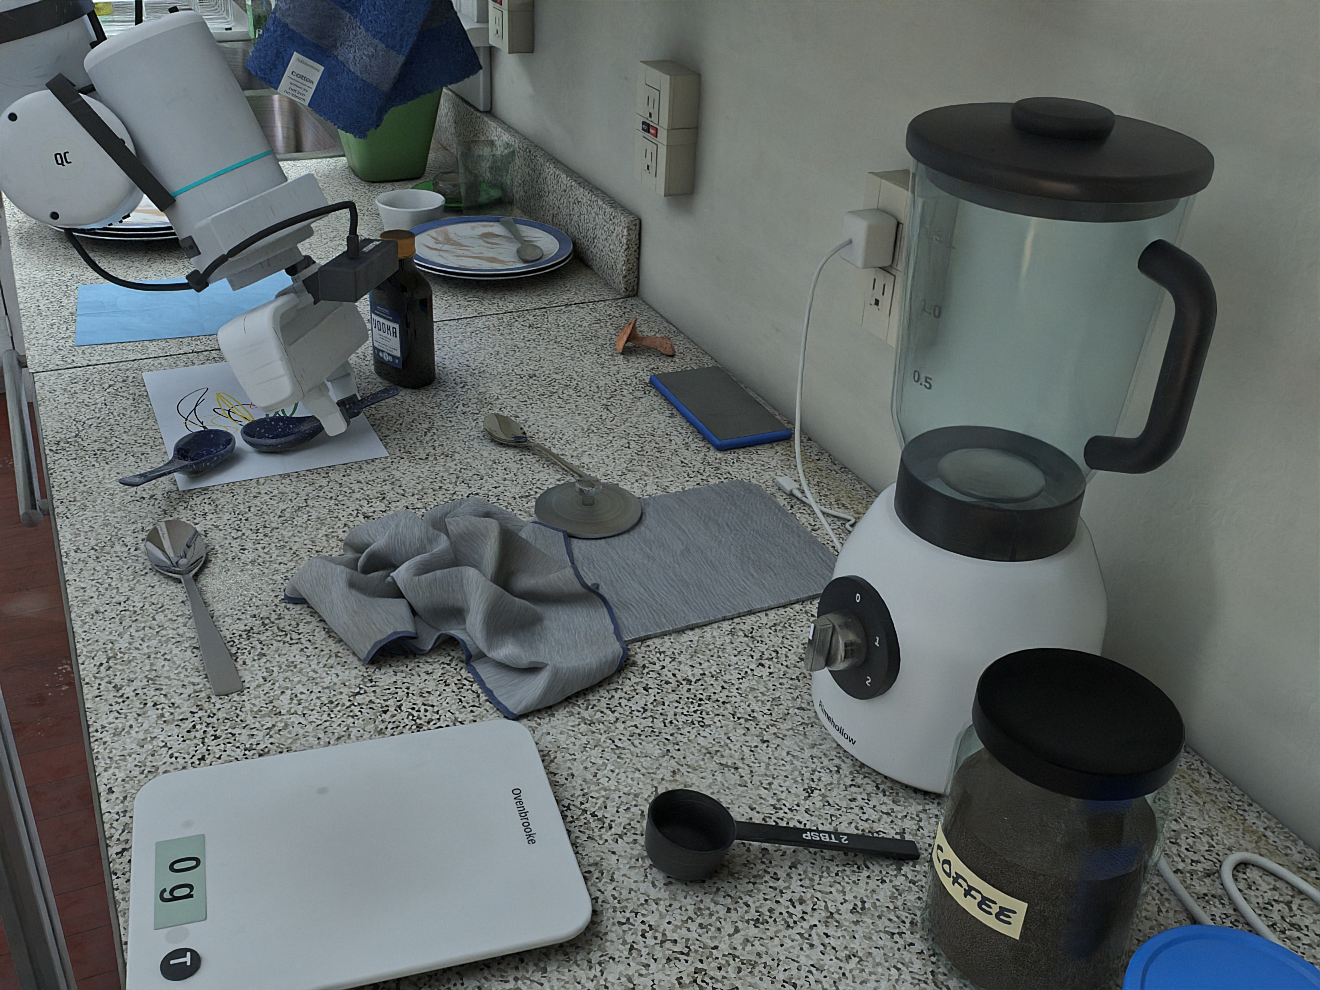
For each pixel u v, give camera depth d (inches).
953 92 35.57
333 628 33.64
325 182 69.00
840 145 40.88
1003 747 22.71
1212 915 27.10
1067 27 31.38
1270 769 29.80
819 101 41.50
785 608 36.21
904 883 27.46
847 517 40.52
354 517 39.33
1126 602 33.04
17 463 55.99
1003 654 27.59
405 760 28.99
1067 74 31.65
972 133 24.86
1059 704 23.52
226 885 25.58
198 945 24.28
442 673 32.92
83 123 37.64
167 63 38.01
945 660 27.84
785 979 25.14
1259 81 26.85
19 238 59.19
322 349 41.91
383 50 54.06
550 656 33.44
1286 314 27.26
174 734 30.42
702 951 25.63
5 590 97.09
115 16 100.59
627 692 32.61
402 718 31.32
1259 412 28.32
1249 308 28.07
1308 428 27.27
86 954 68.66
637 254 55.80
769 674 33.55
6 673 88.62
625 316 54.54
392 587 34.67
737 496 41.28
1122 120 26.54
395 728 30.99
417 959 24.25
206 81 38.67
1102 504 33.19
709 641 34.68
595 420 45.87
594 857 27.67
